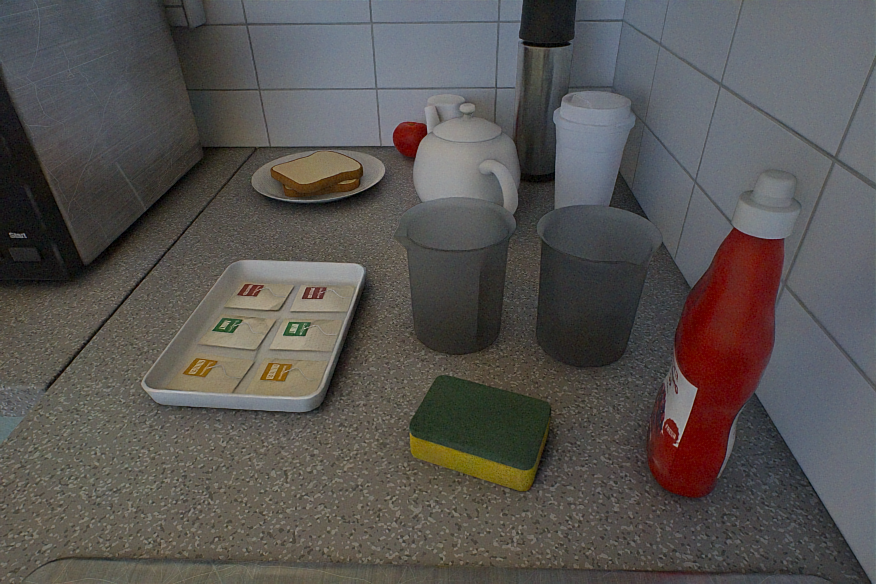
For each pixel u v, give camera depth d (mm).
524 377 492
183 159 853
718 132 541
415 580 340
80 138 621
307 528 374
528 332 545
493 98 933
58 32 586
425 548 361
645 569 347
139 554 360
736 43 507
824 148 383
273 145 993
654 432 394
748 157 484
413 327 554
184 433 445
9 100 524
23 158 542
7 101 522
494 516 379
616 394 473
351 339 540
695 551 356
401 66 909
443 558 355
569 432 439
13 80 528
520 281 621
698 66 587
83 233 627
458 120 680
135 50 725
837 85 371
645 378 489
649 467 404
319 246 693
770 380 448
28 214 563
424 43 888
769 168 451
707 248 563
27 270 603
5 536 372
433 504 388
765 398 455
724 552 356
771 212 287
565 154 663
